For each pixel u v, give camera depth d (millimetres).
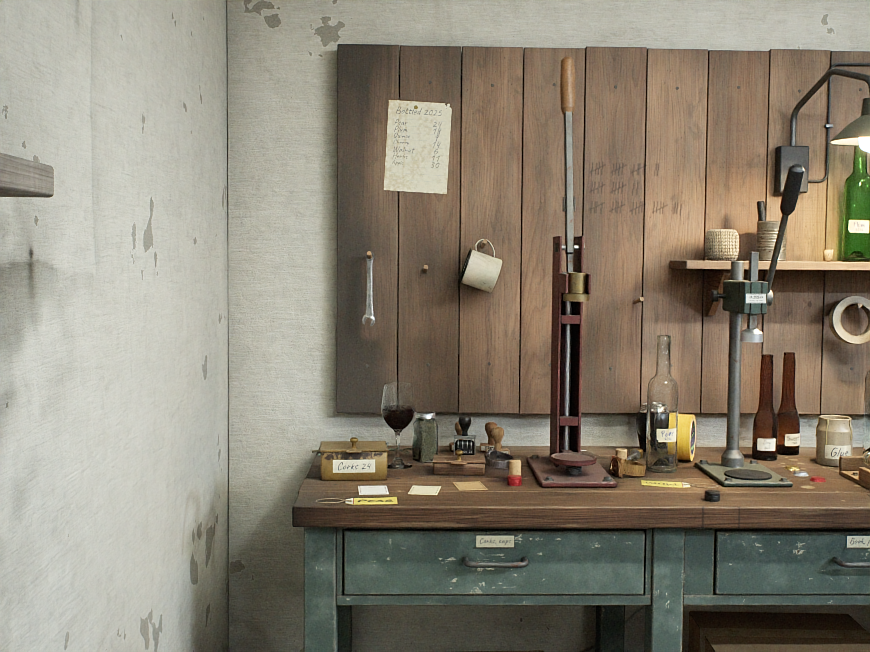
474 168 2443
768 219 2468
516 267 2459
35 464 1213
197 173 2121
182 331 1999
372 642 2541
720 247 2354
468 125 2436
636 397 2485
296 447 2508
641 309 2473
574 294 2075
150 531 1759
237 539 2517
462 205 2447
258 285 2484
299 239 2480
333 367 2499
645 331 2476
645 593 1947
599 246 2461
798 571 1948
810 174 2465
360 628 2539
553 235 2457
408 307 2457
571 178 2200
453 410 2475
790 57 2447
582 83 2438
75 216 1358
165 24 1837
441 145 2437
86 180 1403
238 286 2483
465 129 2437
